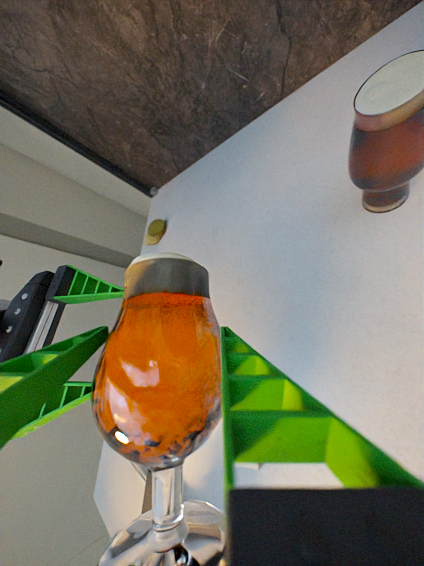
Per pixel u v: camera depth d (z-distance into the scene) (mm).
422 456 212
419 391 225
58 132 636
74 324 907
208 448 396
